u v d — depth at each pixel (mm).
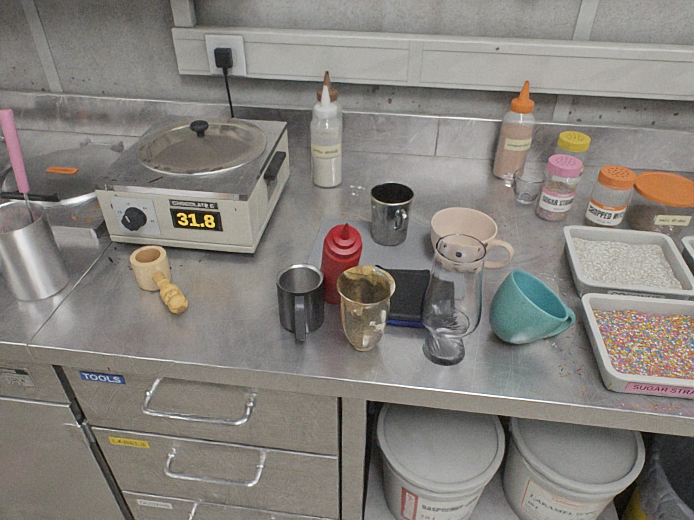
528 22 1100
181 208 912
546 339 807
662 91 1104
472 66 1124
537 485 1166
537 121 1209
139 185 900
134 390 880
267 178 969
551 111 1205
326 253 735
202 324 829
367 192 1151
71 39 1252
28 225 884
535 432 1192
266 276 923
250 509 1076
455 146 1267
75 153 1194
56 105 1343
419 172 1224
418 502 1157
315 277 816
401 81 1162
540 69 1109
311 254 966
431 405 751
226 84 1193
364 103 1251
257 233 963
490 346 795
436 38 1111
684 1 1041
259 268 940
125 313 848
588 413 718
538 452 1152
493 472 1107
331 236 730
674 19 1062
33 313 846
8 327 821
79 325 826
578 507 1148
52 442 1018
